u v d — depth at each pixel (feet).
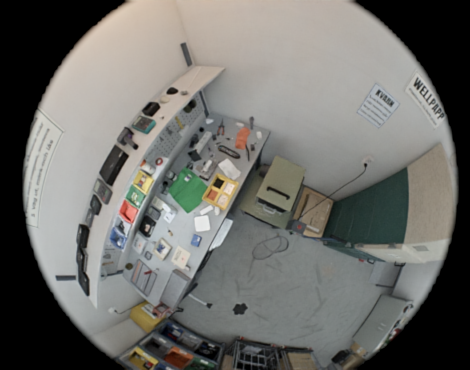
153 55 1.630
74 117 0.897
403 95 0.851
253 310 4.946
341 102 2.109
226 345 4.131
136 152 1.935
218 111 4.492
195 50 2.289
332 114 2.526
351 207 4.342
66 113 0.689
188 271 3.112
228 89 3.355
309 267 5.433
